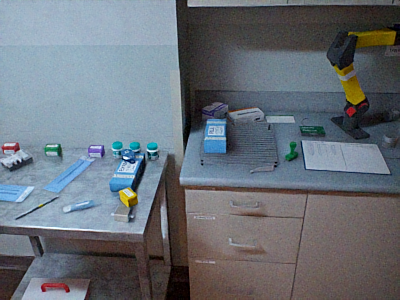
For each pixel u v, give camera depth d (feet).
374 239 5.015
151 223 6.502
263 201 4.901
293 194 4.791
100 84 5.273
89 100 5.421
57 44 5.045
